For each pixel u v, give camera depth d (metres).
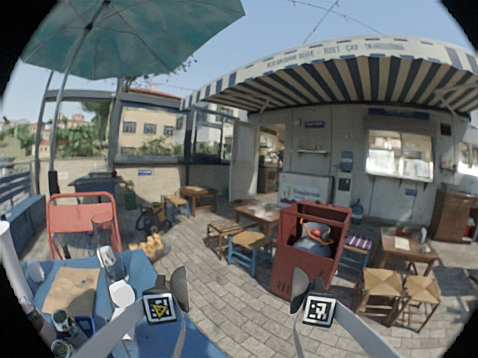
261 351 0.551
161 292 0.071
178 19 0.798
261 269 1.435
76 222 0.437
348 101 2.678
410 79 1.092
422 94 1.256
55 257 0.633
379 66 1.177
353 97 2.449
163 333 0.154
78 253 0.918
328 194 2.864
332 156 3.163
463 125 0.880
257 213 1.846
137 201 3.006
